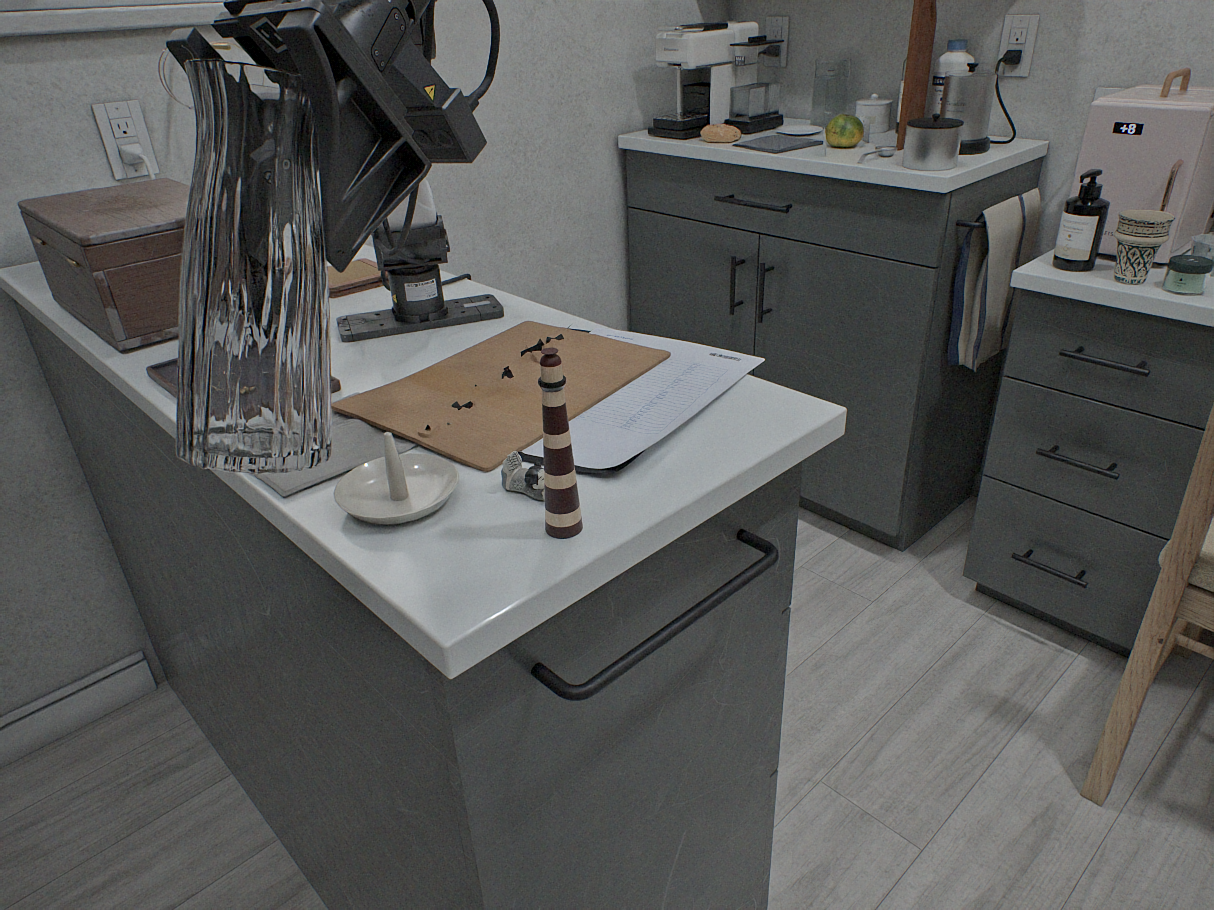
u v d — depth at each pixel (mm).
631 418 804
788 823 1426
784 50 2190
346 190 459
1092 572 1641
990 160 1674
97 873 1399
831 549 2088
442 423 797
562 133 2022
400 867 883
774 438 763
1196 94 1460
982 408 2088
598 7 1976
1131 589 1598
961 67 1811
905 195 1656
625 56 2078
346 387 898
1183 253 1562
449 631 554
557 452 607
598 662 716
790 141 1899
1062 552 1670
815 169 1755
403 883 899
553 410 593
